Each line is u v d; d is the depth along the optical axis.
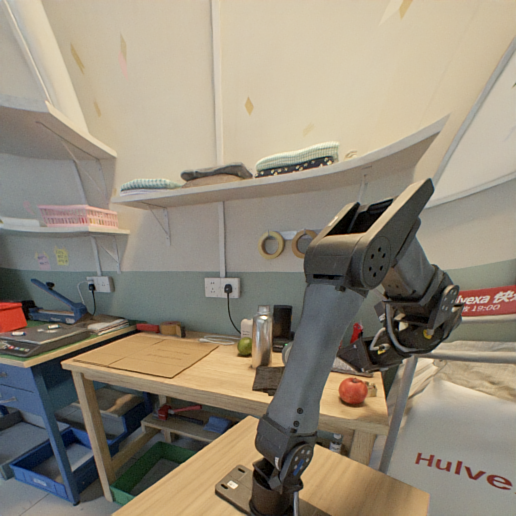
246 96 1.020
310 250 0.357
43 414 1.138
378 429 0.646
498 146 0.861
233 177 0.938
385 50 0.893
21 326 1.438
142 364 1.010
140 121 1.197
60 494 1.384
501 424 0.664
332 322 0.335
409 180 0.919
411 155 0.806
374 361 0.599
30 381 1.083
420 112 0.889
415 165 0.899
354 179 0.900
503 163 0.865
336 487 0.472
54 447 1.206
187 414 1.539
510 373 0.971
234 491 0.457
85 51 1.218
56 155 1.382
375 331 1.107
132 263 1.475
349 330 1.147
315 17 0.931
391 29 0.888
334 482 0.483
